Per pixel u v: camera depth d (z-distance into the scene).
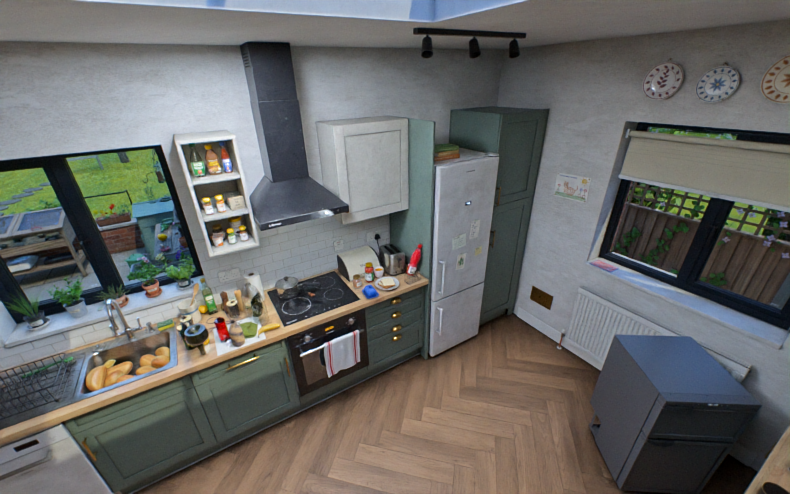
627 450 2.075
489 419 2.641
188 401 2.120
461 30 1.665
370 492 2.198
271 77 1.977
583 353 3.147
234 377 2.228
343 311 2.448
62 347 2.147
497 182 2.809
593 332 2.912
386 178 2.555
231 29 1.438
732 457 2.331
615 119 2.430
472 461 2.356
